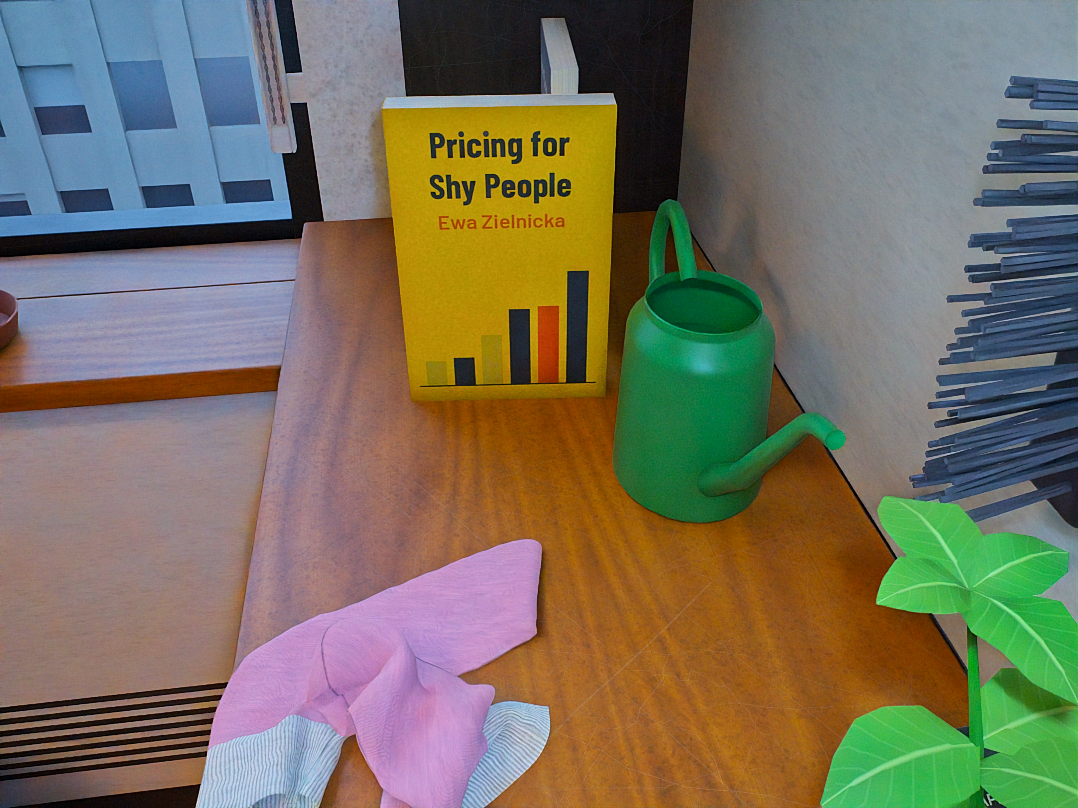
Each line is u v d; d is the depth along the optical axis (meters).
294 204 1.133
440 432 0.704
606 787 0.465
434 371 0.722
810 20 0.654
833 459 0.676
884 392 0.591
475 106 0.610
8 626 1.089
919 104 0.522
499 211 0.650
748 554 0.597
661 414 0.587
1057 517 0.434
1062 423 0.336
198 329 0.968
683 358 0.563
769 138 0.747
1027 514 0.456
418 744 0.469
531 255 0.670
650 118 0.972
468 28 0.898
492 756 0.477
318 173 0.993
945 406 0.343
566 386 0.734
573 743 0.485
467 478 0.660
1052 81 0.274
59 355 0.928
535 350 0.715
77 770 1.245
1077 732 0.252
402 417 0.720
